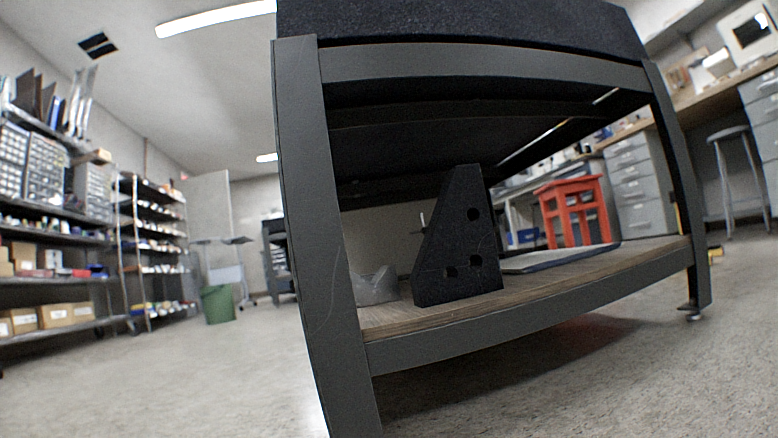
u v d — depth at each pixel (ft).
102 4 4.671
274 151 18.164
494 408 1.762
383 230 5.705
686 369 1.358
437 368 2.707
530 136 3.938
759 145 3.236
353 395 1.369
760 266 2.327
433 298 1.755
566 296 1.633
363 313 1.925
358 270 5.557
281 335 5.491
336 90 2.153
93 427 1.632
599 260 2.037
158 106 10.176
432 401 2.057
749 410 0.741
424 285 1.754
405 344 1.456
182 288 12.098
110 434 1.580
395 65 1.597
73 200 5.584
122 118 9.882
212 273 12.415
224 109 12.117
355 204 5.524
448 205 1.825
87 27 5.046
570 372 1.950
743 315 1.574
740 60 3.473
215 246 15.117
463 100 2.484
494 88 2.486
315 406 2.242
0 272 2.906
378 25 1.621
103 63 6.650
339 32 1.575
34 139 3.929
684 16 4.724
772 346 1.018
